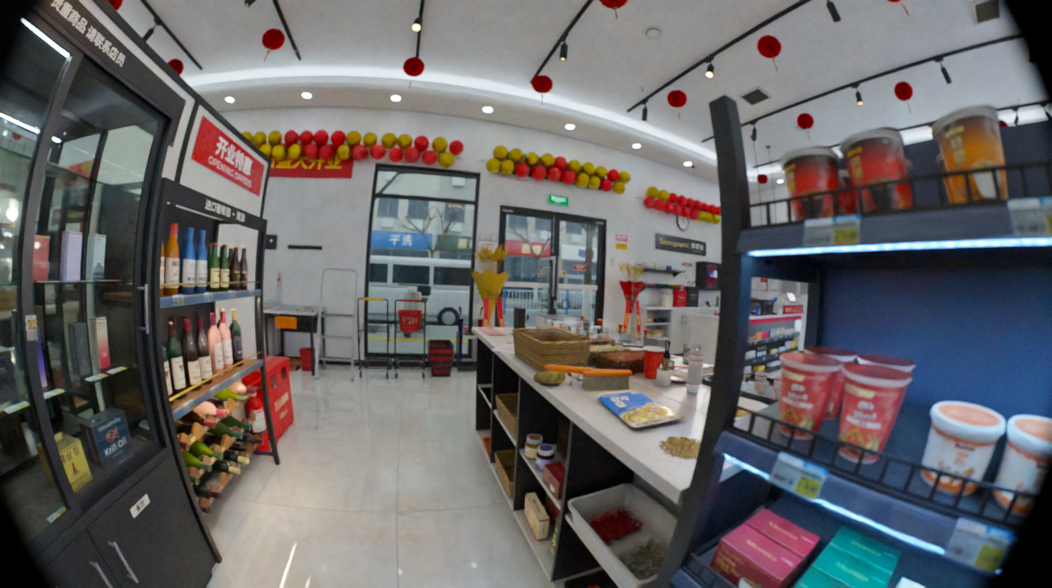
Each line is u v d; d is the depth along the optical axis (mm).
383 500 1360
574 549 868
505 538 1189
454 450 2021
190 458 747
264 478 1245
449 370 3761
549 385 983
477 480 1677
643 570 558
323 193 3628
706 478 362
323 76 2972
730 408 359
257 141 3076
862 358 269
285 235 3473
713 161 5015
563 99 3959
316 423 2073
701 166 5220
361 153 3548
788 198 291
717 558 328
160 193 579
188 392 789
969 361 158
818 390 269
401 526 1186
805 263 425
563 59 2716
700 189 5737
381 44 2706
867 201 212
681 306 5073
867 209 214
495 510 1402
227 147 1304
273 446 1407
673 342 5034
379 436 2075
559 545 848
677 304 5039
